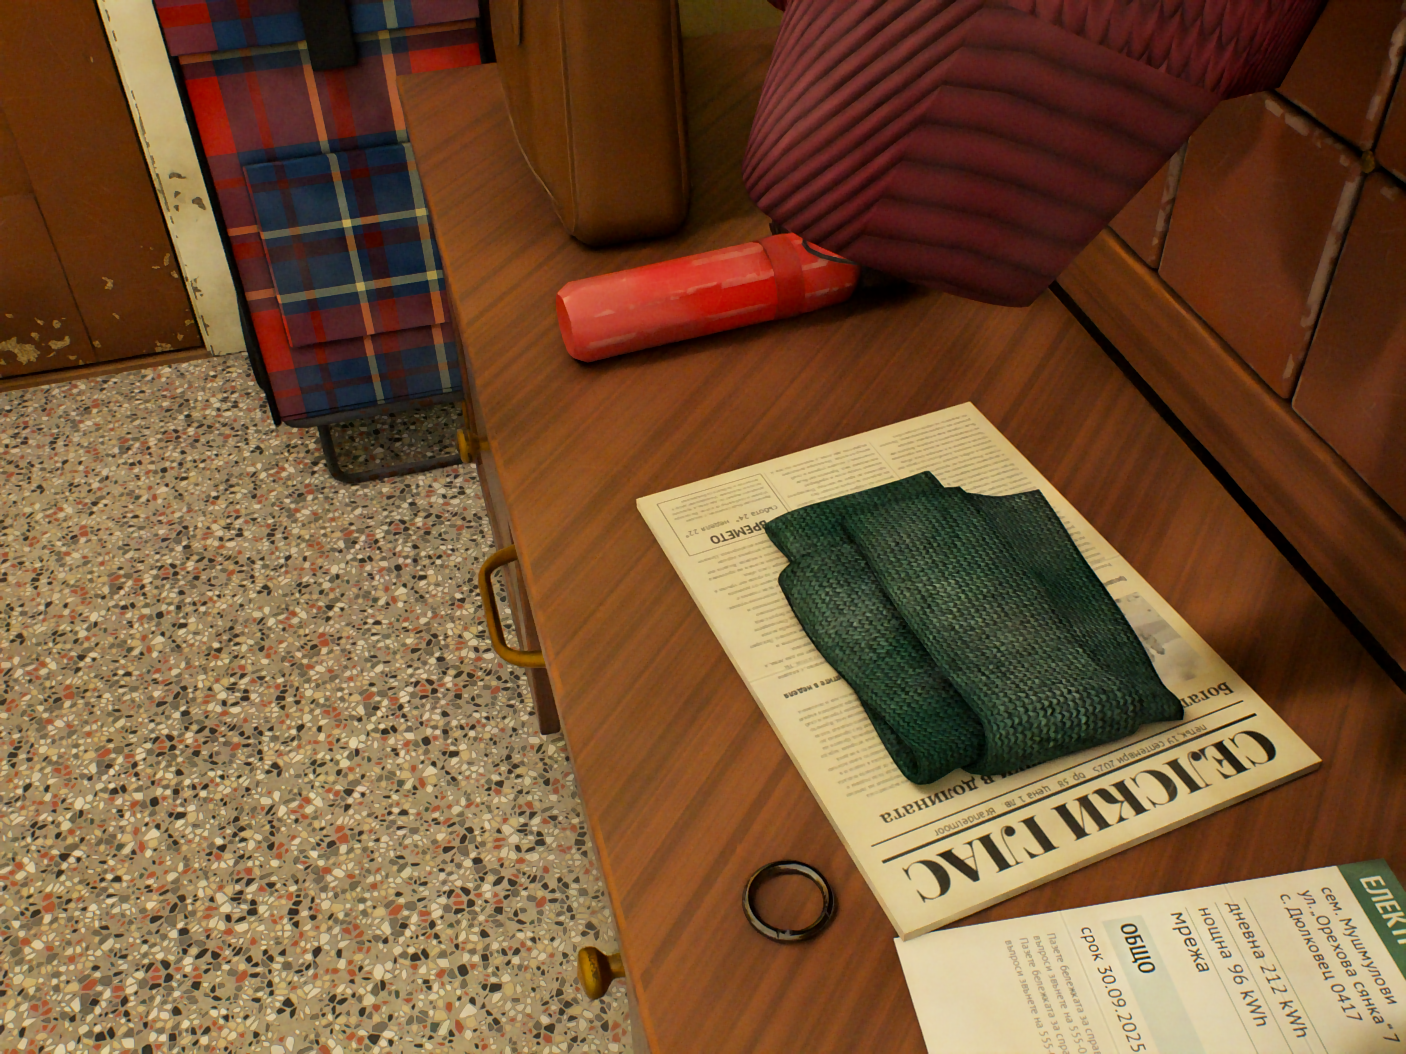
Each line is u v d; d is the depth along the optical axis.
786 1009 0.525
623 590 0.698
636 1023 0.724
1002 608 0.643
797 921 0.554
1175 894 0.558
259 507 1.505
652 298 0.825
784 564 0.701
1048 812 0.583
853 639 0.639
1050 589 0.667
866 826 0.579
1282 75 0.375
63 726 1.276
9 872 1.157
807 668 0.647
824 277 0.855
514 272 0.931
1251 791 0.591
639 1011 0.528
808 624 0.653
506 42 0.954
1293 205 0.647
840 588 0.660
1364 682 0.642
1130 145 0.245
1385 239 0.593
